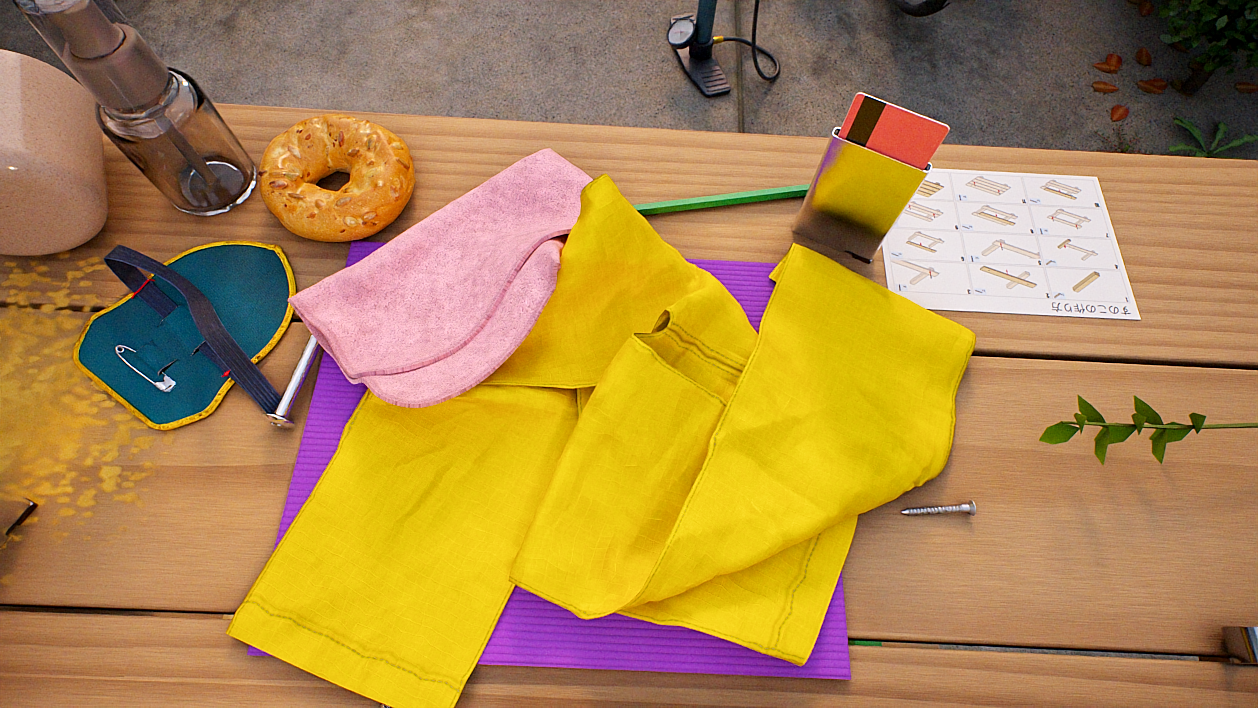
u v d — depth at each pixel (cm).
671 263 37.7
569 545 31.7
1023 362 38.4
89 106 38.5
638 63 150.9
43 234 36.8
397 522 32.9
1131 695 31.5
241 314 37.6
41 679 30.2
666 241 40.9
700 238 41.1
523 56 150.4
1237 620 33.1
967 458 36.0
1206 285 41.0
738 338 36.4
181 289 37.1
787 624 30.9
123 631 31.1
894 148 33.1
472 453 34.4
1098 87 152.6
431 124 44.0
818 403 35.2
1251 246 42.4
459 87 146.0
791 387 35.2
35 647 30.7
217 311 37.6
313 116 43.9
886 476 33.2
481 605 31.3
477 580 31.7
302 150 39.8
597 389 33.3
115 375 35.9
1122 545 34.4
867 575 33.3
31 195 34.5
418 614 31.2
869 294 38.0
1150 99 151.9
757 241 41.2
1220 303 40.5
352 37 150.9
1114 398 37.7
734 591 31.7
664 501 33.0
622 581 31.6
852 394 36.3
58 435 34.6
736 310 36.6
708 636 31.5
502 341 34.1
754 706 30.7
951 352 37.0
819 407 35.1
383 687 29.6
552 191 40.3
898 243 41.4
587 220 34.2
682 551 30.5
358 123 40.1
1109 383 38.1
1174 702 31.4
